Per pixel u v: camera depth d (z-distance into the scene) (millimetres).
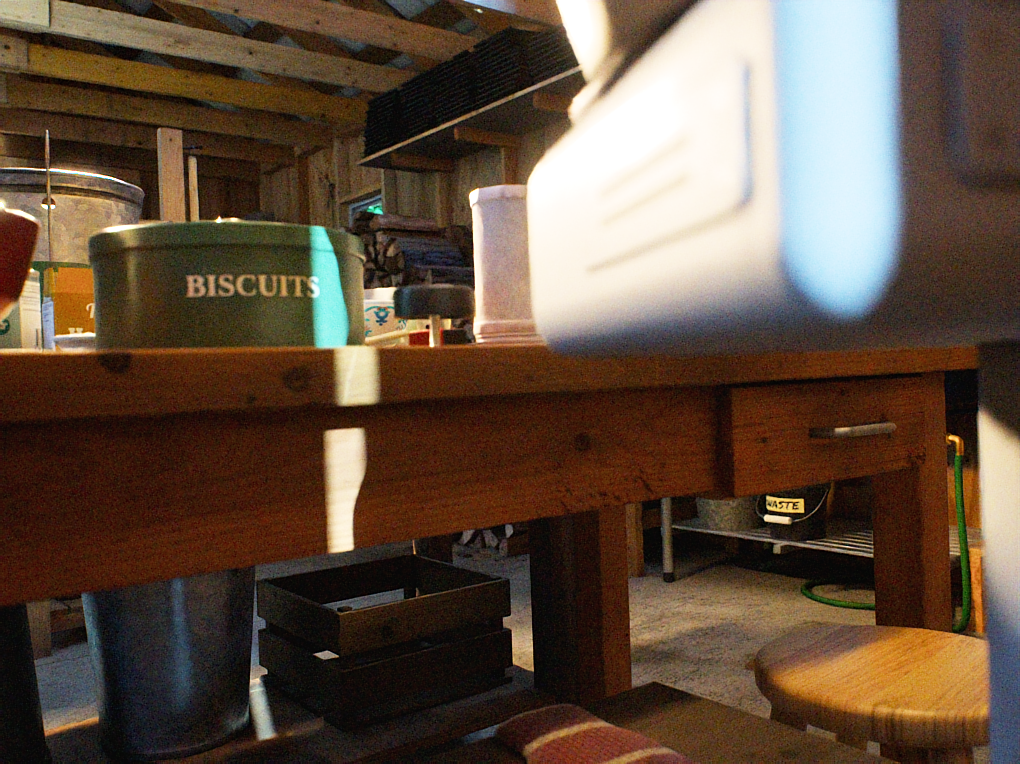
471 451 680
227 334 603
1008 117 155
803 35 157
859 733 773
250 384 520
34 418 452
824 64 155
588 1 286
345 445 616
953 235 154
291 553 591
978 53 153
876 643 947
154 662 1407
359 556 3760
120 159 6595
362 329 694
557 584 1651
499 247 770
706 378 762
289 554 590
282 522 588
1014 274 159
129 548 530
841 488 3305
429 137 4728
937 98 153
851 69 153
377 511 630
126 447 530
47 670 2385
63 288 1003
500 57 4229
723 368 776
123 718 1421
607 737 664
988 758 1661
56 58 4615
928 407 1061
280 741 1478
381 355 573
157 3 5514
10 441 493
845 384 948
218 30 5726
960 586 2903
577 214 285
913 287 156
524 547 3670
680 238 206
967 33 153
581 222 276
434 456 660
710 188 186
